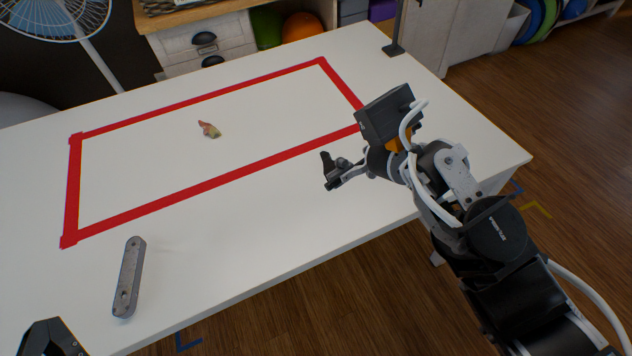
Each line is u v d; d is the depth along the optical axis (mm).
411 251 1400
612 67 2104
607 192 1521
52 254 662
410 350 1164
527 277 287
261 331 1236
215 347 1211
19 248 676
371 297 1289
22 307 596
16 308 596
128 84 1664
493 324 295
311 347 1190
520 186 1573
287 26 1461
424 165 318
